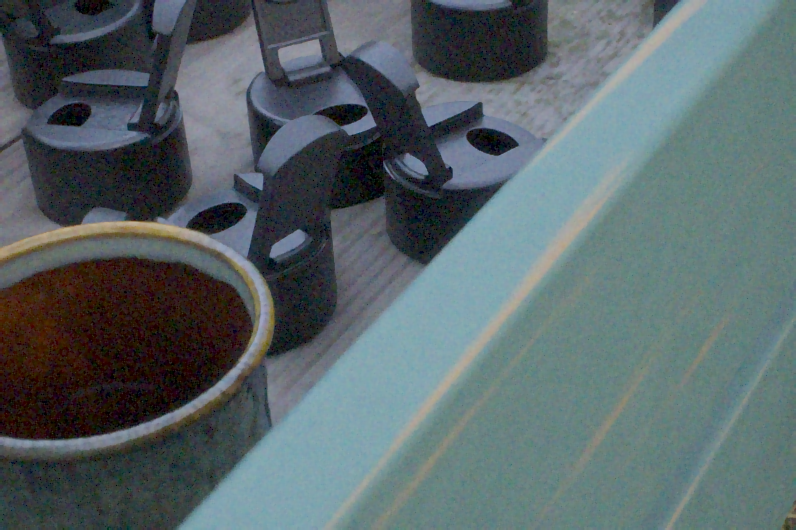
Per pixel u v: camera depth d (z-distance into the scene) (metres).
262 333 0.351
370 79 0.537
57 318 0.398
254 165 0.633
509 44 0.689
